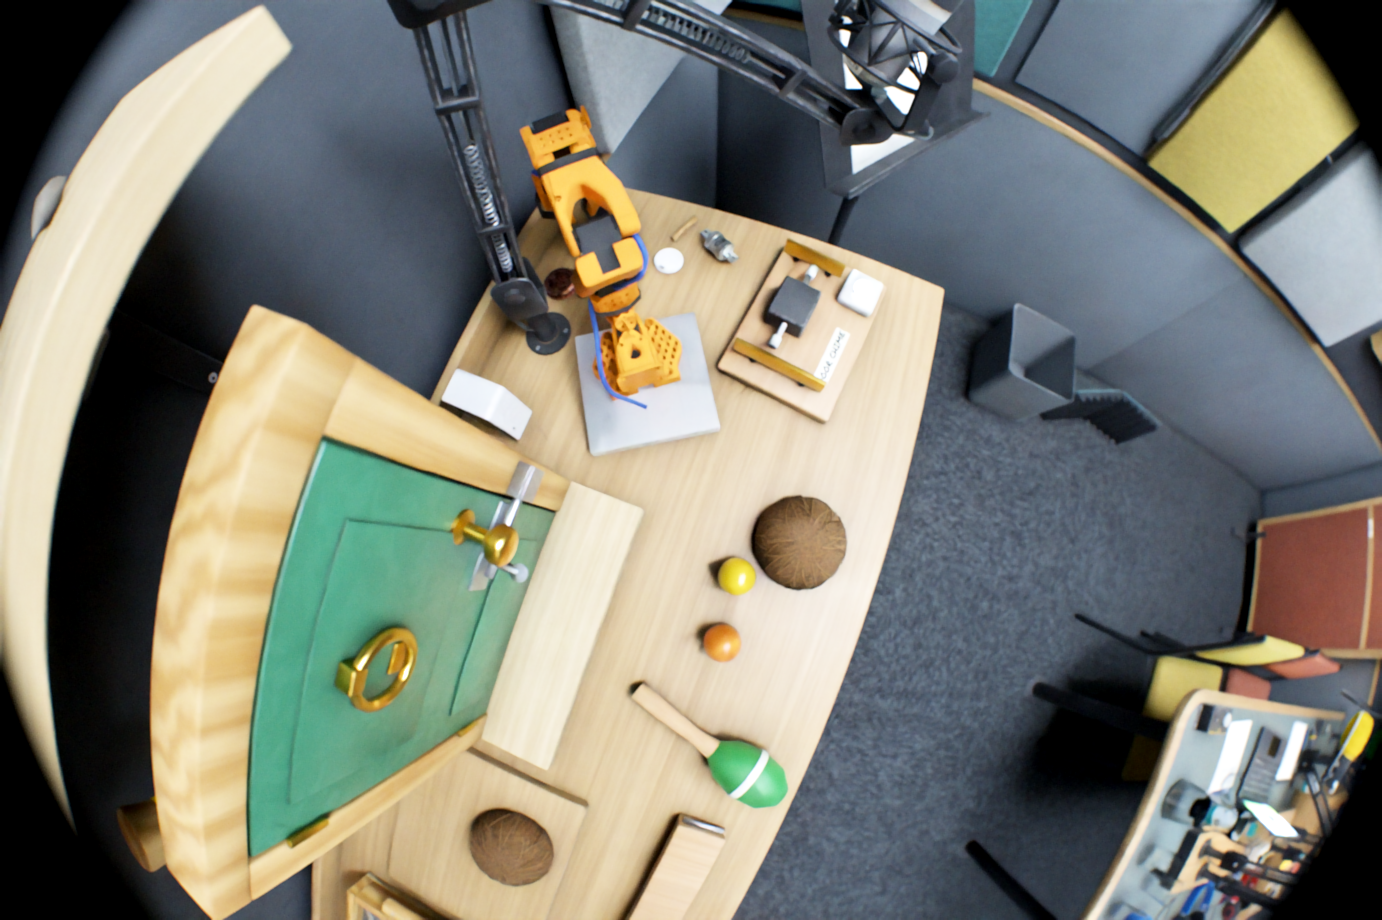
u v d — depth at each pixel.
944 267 1.413
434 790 0.448
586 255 0.330
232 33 0.053
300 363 0.141
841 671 0.502
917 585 1.382
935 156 1.016
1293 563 0.994
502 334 0.594
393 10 0.149
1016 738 1.253
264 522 0.140
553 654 0.487
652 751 0.483
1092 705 0.981
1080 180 0.841
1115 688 1.268
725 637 0.465
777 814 0.463
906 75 0.548
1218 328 0.922
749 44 0.251
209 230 0.187
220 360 0.235
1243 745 0.543
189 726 0.102
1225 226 0.619
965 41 0.554
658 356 0.547
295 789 0.163
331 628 0.193
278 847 0.143
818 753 1.273
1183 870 0.443
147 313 0.159
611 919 0.426
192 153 0.064
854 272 0.572
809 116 1.058
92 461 0.135
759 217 1.551
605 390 0.555
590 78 0.479
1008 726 1.266
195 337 0.206
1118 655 1.296
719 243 0.589
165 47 0.080
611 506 0.523
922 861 1.163
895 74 0.277
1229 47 0.285
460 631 0.358
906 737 1.275
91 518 0.137
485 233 0.366
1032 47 0.604
